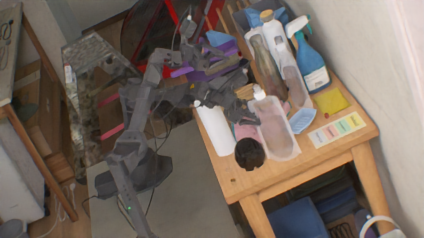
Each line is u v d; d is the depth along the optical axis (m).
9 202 3.990
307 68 2.607
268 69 2.623
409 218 2.521
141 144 2.110
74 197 4.263
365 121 2.401
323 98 2.603
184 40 2.245
